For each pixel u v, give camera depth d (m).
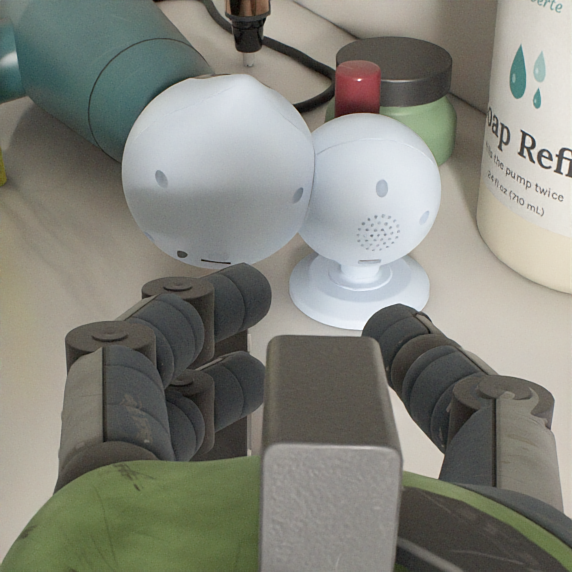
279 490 0.106
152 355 0.201
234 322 0.238
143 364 0.192
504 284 0.430
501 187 0.421
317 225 0.386
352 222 0.378
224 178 0.356
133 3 0.494
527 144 0.396
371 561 0.109
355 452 0.104
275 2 0.700
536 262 0.420
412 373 0.224
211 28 0.667
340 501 0.106
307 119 0.556
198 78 0.374
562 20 0.355
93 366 0.188
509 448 0.178
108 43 0.468
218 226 0.365
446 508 0.117
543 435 0.188
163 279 0.237
